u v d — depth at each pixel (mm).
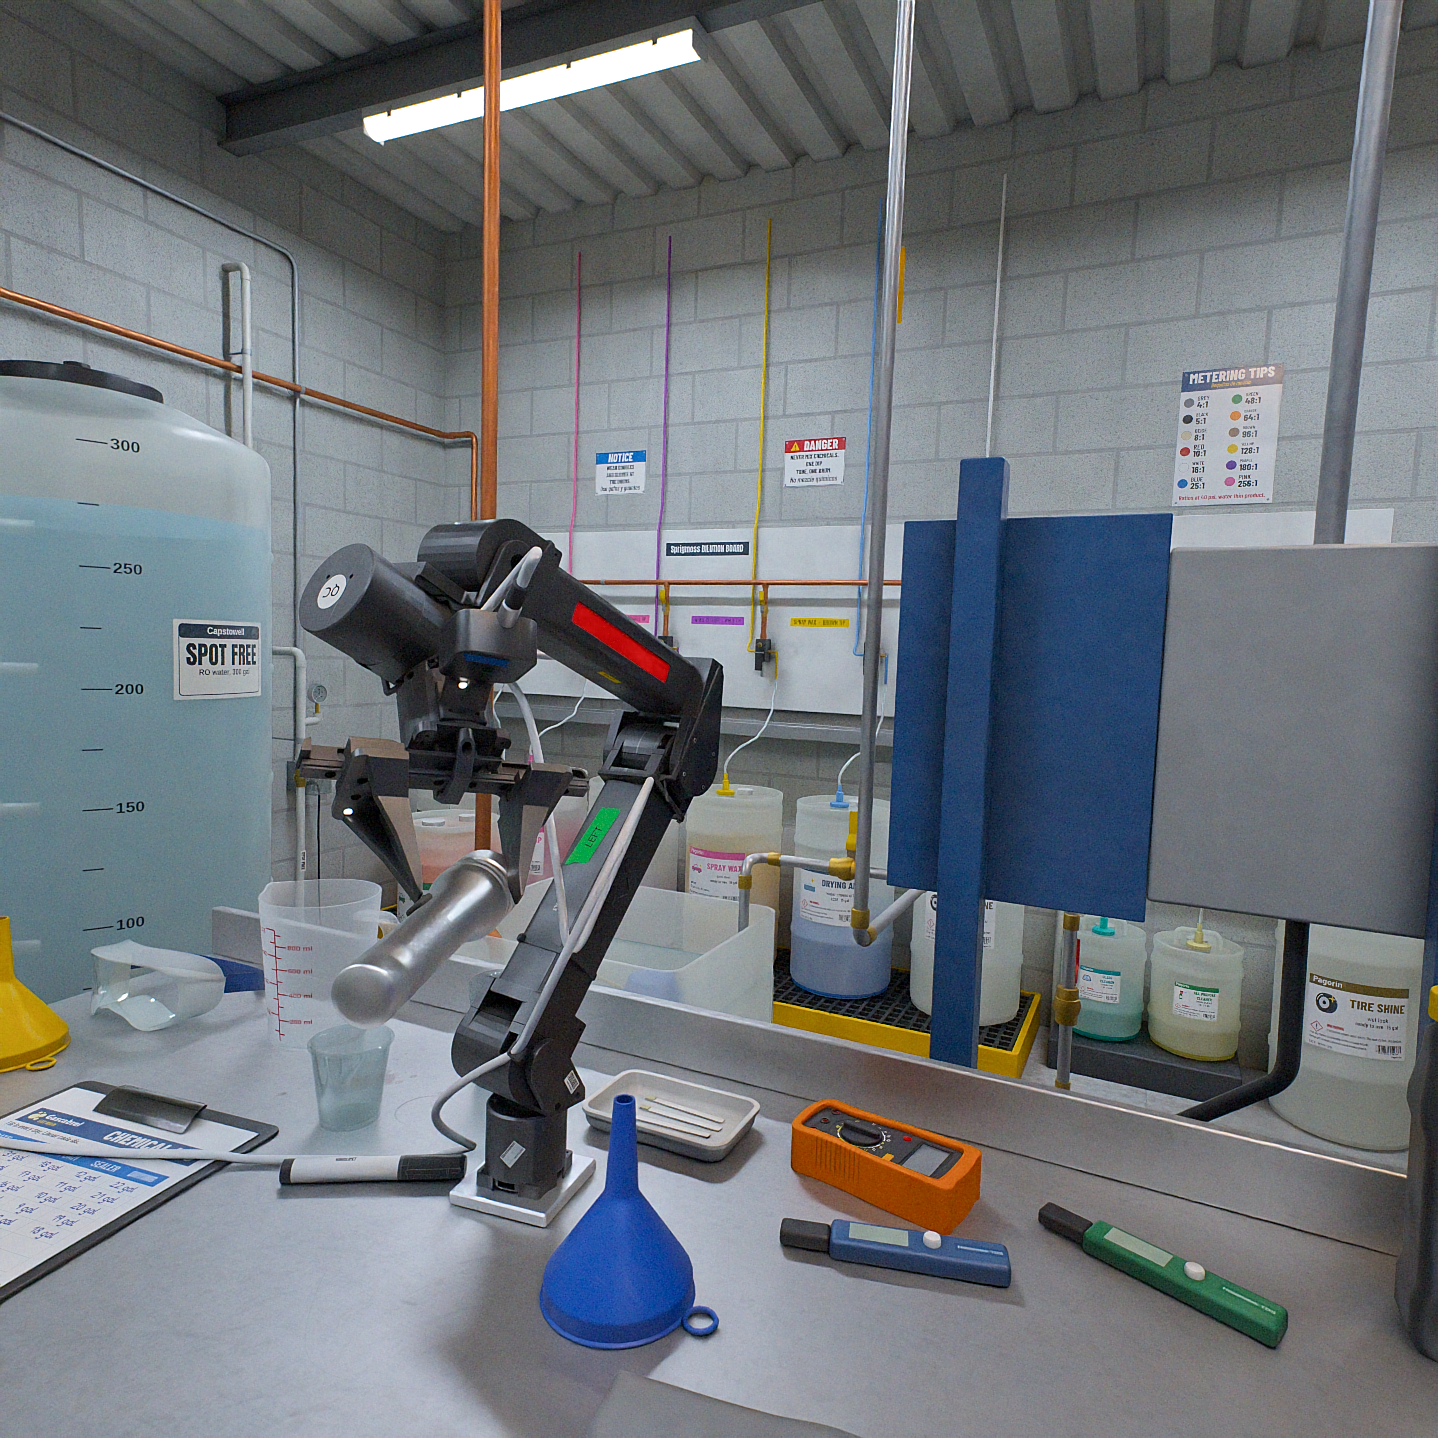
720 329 3827
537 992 688
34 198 2879
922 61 3007
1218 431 3090
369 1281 622
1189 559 837
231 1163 753
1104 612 869
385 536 4168
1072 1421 532
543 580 658
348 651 570
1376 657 784
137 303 3158
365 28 3013
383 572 558
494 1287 619
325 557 3885
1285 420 3013
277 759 3738
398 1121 822
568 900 737
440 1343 570
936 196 3438
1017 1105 801
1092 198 3220
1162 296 3144
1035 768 901
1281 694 813
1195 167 3089
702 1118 837
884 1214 711
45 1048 926
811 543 3673
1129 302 3186
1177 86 3102
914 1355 573
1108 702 871
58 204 2937
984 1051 2917
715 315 3833
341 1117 827
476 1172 729
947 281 3435
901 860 962
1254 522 3035
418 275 4259
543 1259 647
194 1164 743
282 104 3288
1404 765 779
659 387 3959
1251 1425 537
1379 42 791
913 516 3527
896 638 3547
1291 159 2980
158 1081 885
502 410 4310
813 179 3632
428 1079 901
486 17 1247
